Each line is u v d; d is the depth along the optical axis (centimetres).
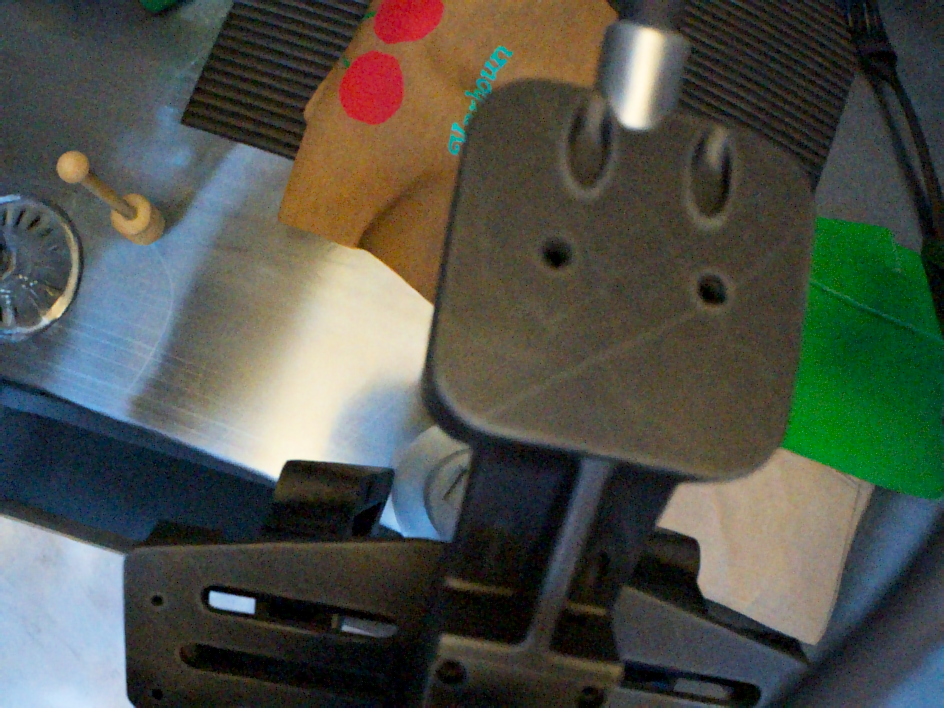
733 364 9.3
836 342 35.0
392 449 39.8
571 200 9.1
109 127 36.0
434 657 12.4
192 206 37.0
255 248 37.5
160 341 38.9
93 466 130.0
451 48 30.1
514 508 11.5
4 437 129.3
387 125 32.0
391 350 38.5
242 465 40.4
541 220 9.1
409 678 16.8
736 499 37.0
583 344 9.4
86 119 35.9
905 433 36.0
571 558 10.8
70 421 108.2
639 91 8.6
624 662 17.6
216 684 17.5
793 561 37.9
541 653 11.9
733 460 9.5
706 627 15.2
